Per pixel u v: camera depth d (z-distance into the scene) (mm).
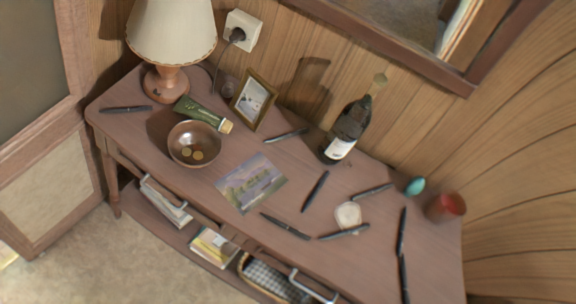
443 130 691
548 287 685
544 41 482
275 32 904
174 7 760
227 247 1168
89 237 1324
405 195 752
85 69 956
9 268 1141
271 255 743
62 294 1099
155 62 811
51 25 852
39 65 875
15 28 761
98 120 908
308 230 702
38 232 1148
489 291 791
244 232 704
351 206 744
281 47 913
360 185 789
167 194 889
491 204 672
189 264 1268
